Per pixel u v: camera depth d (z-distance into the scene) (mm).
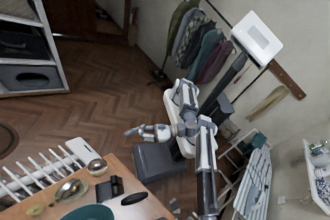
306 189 1120
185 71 2371
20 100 1208
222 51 1528
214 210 500
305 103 1718
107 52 2102
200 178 571
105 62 1979
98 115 1531
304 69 1553
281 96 1720
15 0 814
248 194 1150
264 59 538
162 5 1988
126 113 1747
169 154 1537
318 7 1273
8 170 640
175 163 1514
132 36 2385
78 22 1715
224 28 1743
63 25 1637
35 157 1080
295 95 1690
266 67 1665
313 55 1457
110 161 680
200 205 511
